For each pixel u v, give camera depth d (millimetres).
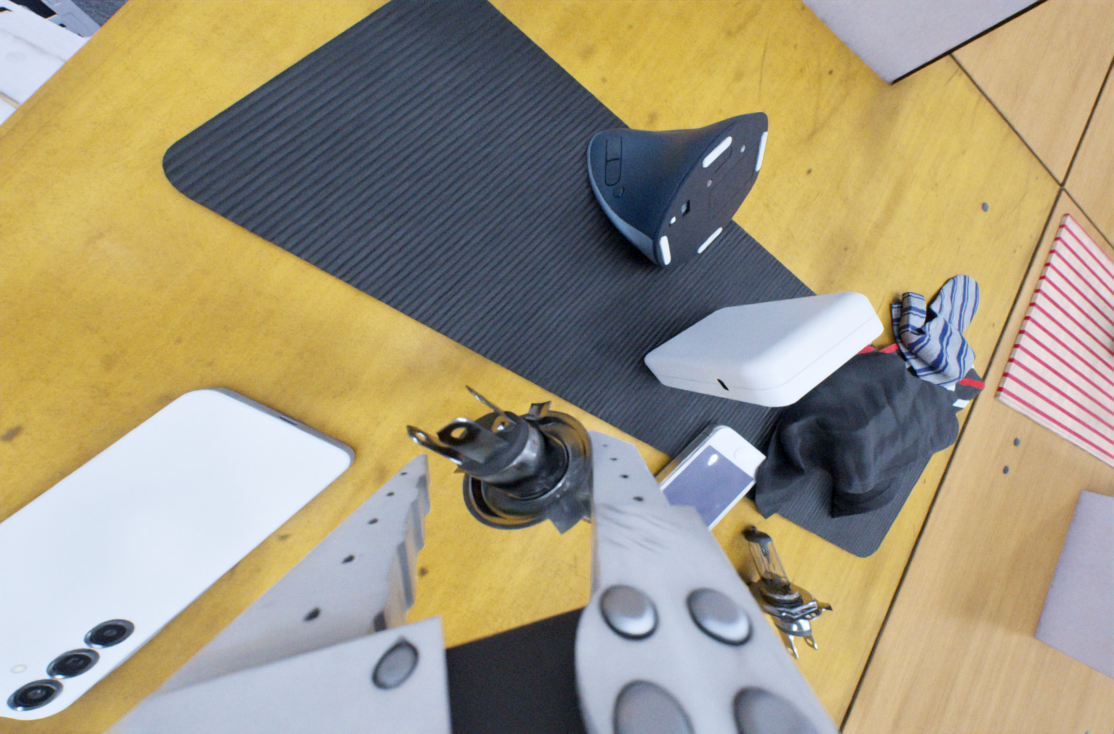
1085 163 369
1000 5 200
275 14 137
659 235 153
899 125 266
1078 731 422
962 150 294
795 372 122
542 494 79
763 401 127
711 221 183
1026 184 331
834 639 264
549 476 79
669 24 196
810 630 196
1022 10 199
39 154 118
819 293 244
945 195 289
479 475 73
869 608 277
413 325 158
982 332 316
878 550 278
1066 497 386
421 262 155
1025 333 335
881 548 279
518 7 168
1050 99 340
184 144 127
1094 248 377
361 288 148
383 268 150
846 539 259
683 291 202
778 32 223
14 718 121
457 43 157
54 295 120
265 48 137
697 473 200
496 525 73
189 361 133
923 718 309
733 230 213
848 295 135
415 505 70
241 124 132
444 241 158
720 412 215
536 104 169
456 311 161
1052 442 369
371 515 64
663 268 197
